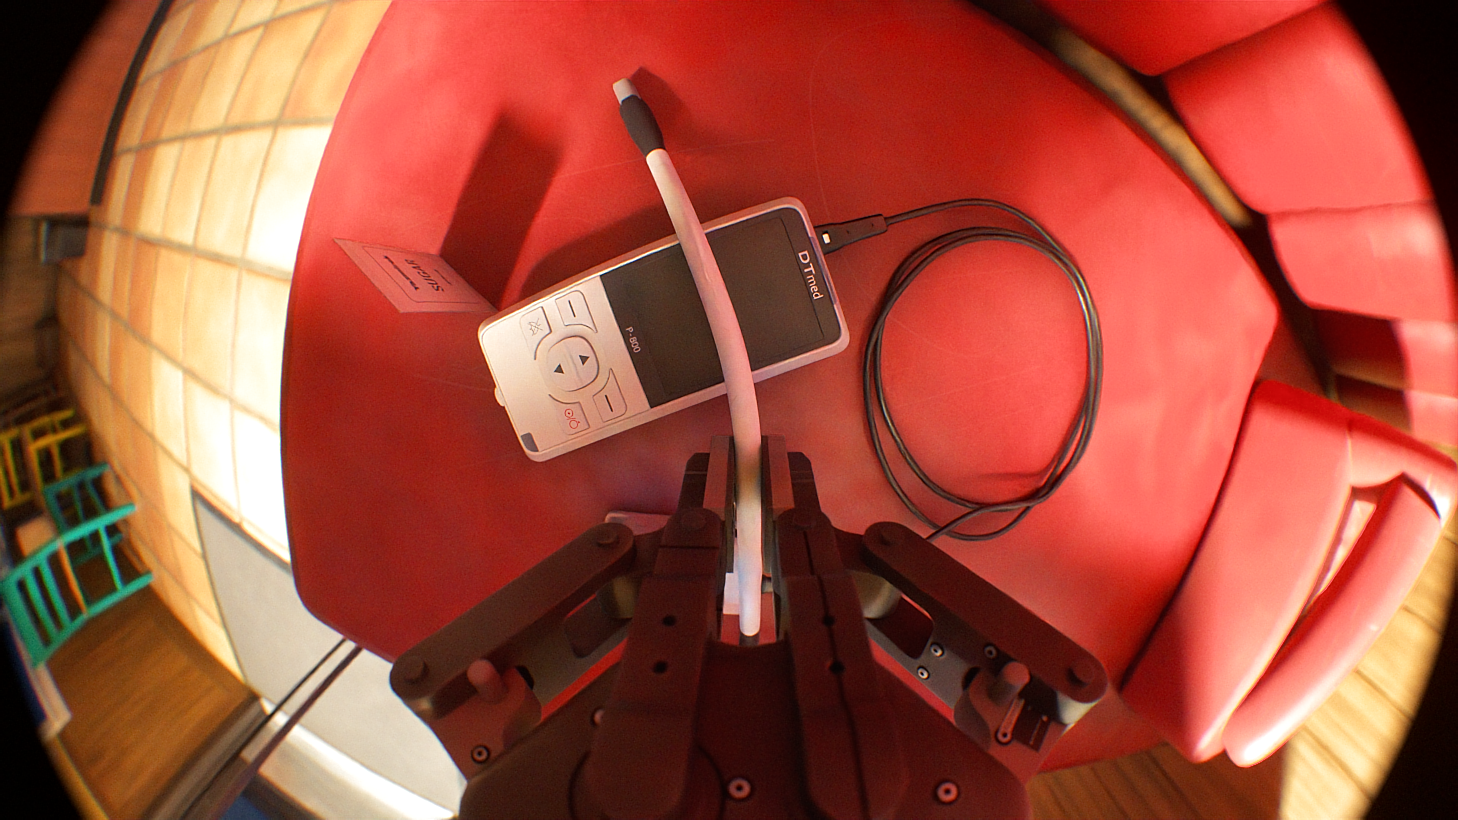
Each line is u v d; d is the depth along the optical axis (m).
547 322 0.135
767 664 0.065
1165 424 0.177
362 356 0.165
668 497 0.182
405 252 0.130
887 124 0.146
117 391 0.593
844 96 0.143
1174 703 0.166
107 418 0.614
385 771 0.905
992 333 0.166
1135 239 0.153
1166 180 0.143
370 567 0.192
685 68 0.140
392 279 0.108
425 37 0.128
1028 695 0.056
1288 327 0.160
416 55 0.130
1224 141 0.098
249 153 0.488
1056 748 0.243
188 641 0.798
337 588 0.197
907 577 0.078
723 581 0.102
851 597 0.069
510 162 0.148
